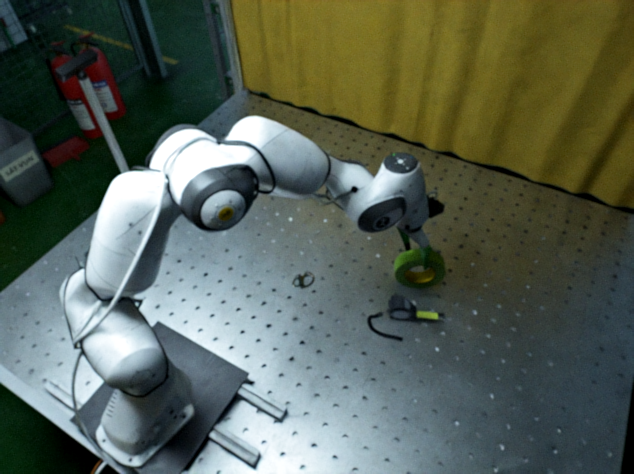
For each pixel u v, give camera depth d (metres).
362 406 1.079
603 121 1.310
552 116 1.376
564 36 1.224
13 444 1.734
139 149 2.857
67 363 1.175
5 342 1.220
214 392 1.075
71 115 3.121
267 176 0.740
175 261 1.377
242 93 1.927
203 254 1.392
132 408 0.951
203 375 1.103
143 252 0.700
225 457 1.016
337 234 1.424
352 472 0.988
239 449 0.998
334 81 1.707
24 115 3.140
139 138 2.929
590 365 1.124
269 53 1.753
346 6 1.482
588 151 1.389
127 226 0.672
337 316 1.237
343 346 1.179
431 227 1.430
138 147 2.870
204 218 0.657
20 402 1.838
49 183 2.617
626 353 1.141
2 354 1.198
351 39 1.556
